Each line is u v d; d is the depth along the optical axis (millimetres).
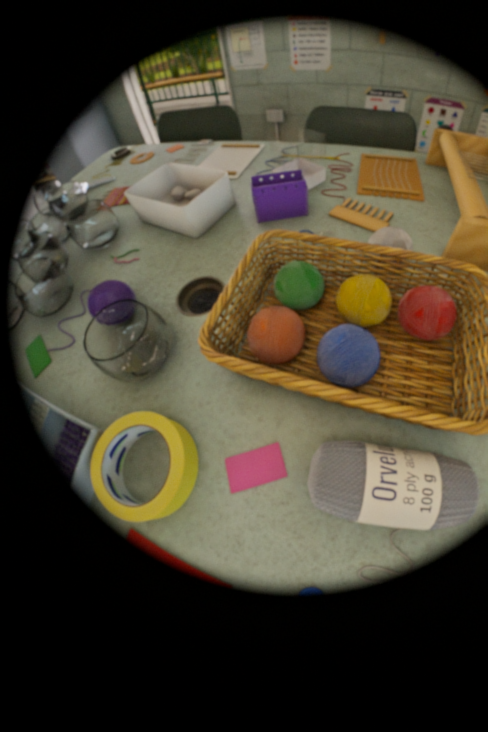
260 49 1336
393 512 173
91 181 671
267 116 1659
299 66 1384
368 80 1363
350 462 195
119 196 583
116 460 241
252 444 262
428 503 171
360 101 1474
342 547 203
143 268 428
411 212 476
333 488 186
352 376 246
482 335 255
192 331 348
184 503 230
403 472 186
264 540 210
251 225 478
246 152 667
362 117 667
